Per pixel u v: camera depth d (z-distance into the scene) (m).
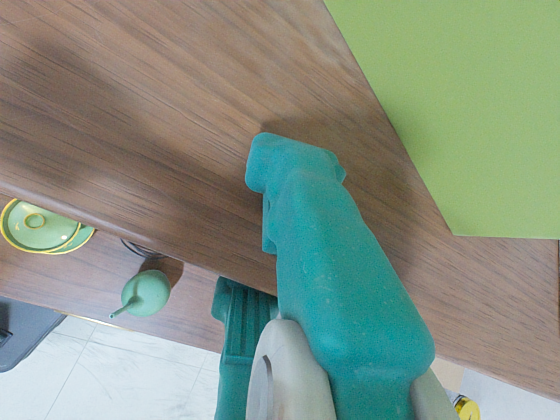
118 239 0.491
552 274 0.159
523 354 0.142
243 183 0.086
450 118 0.092
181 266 0.532
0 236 0.427
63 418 1.132
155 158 0.076
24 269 0.436
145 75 0.076
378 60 0.100
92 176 0.070
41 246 0.392
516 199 0.092
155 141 0.076
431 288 0.117
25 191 0.064
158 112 0.077
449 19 0.076
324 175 0.054
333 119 0.102
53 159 0.067
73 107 0.069
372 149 0.109
